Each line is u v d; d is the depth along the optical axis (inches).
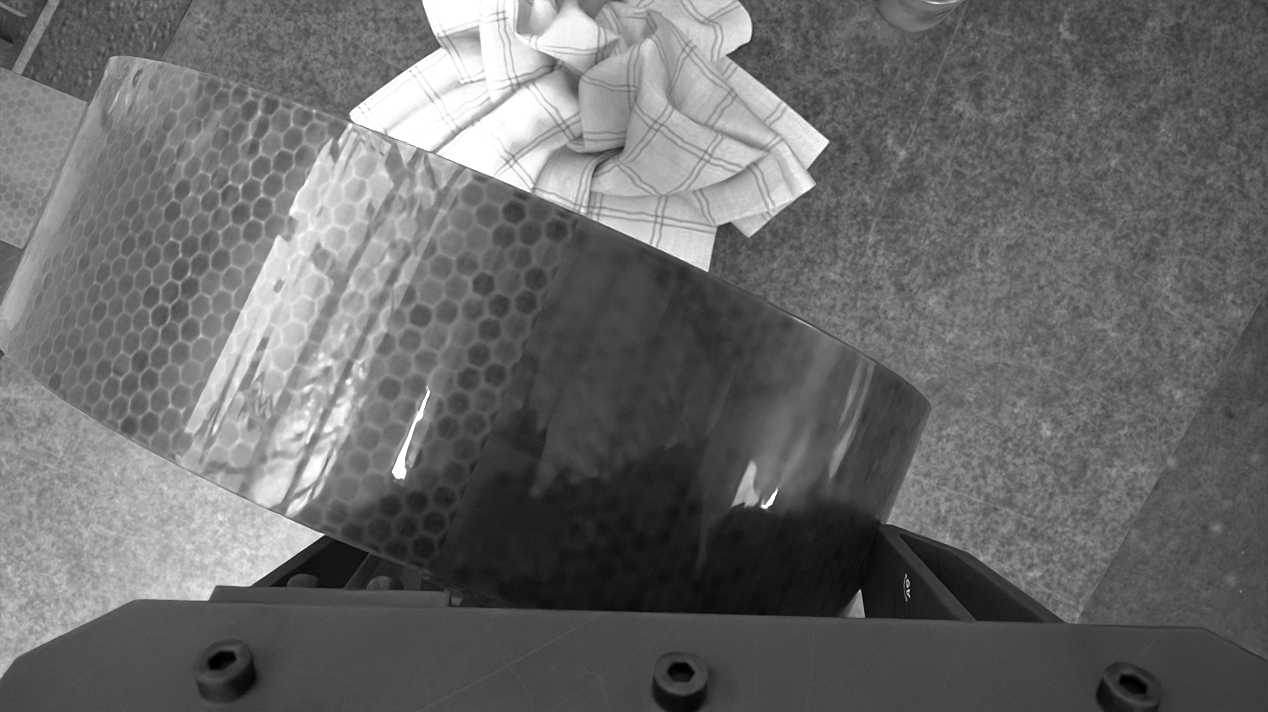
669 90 19.06
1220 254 20.81
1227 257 20.81
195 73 4.95
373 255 4.45
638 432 4.58
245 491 4.42
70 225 5.26
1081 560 21.03
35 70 17.23
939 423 20.92
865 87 20.66
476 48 20.19
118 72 5.52
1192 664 3.29
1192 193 20.76
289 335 4.47
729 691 3.13
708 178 19.88
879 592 5.96
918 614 5.22
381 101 20.59
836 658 3.26
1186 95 20.68
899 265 20.79
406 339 4.41
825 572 5.49
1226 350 20.88
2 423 20.86
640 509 4.63
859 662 3.25
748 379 4.78
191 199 4.75
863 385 5.25
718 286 4.65
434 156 4.46
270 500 4.40
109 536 20.95
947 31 20.62
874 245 20.78
